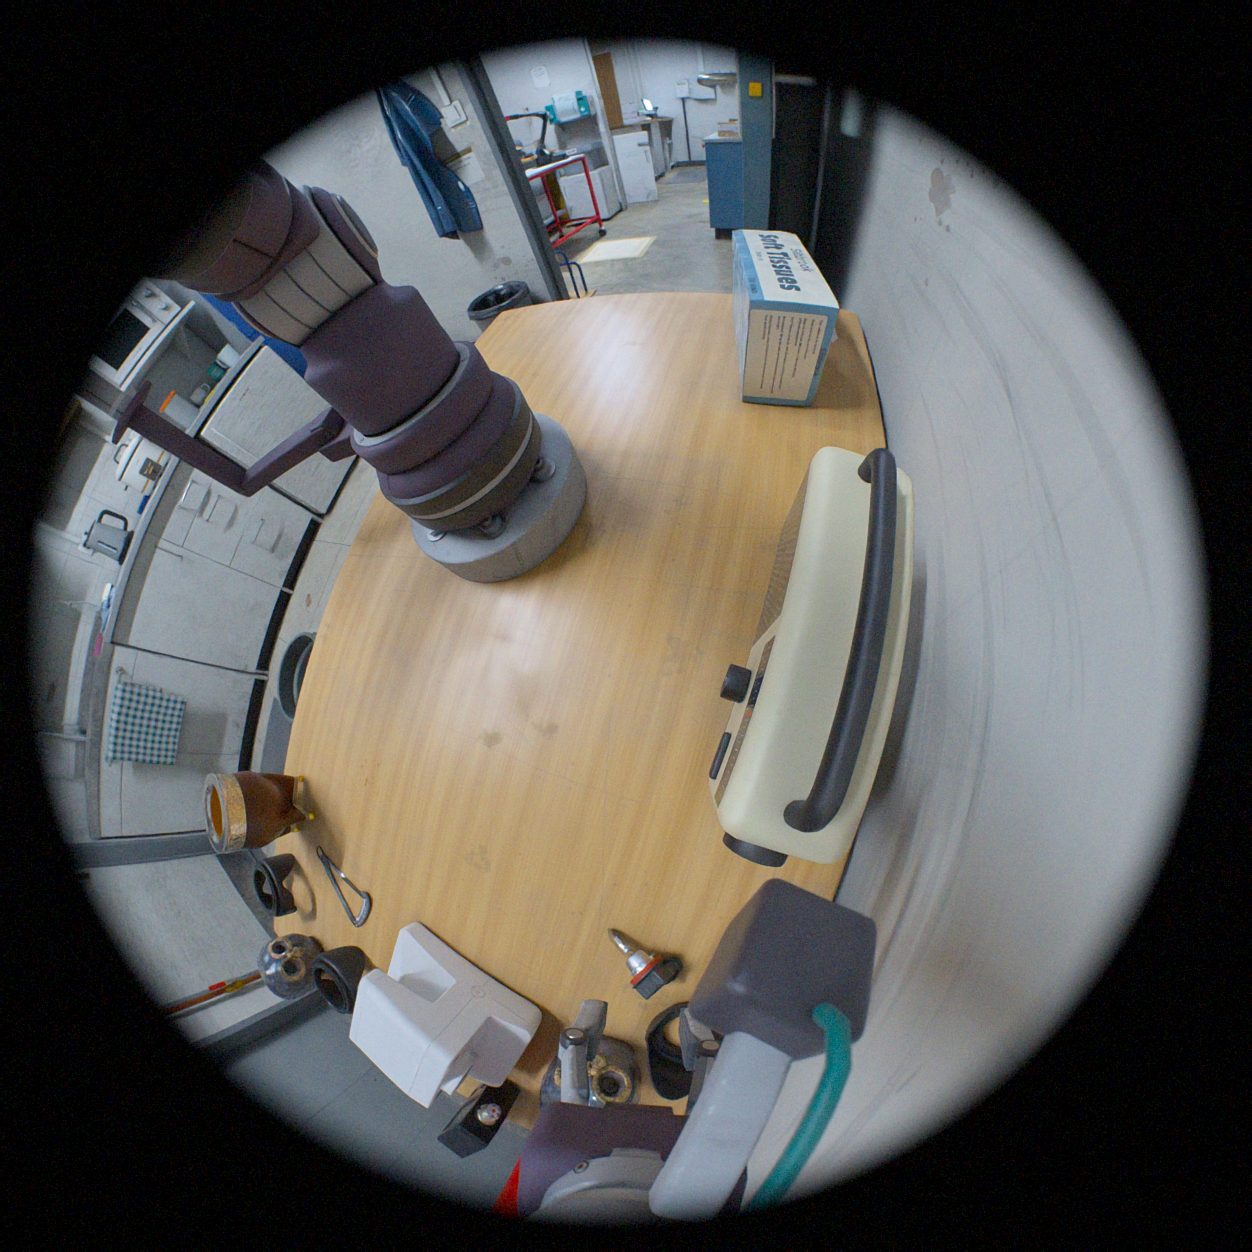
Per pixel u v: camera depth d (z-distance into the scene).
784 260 0.200
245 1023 0.336
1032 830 0.070
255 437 0.998
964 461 0.154
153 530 0.681
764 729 0.129
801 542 0.150
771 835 0.117
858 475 0.144
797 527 0.165
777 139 0.386
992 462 0.126
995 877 0.079
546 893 0.223
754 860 0.121
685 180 2.432
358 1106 0.329
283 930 0.256
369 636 0.320
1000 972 0.051
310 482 1.365
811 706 0.125
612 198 1.965
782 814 0.117
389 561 0.340
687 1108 0.051
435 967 0.191
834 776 0.095
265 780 0.243
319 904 0.256
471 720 0.271
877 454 0.120
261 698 1.359
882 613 0.103
